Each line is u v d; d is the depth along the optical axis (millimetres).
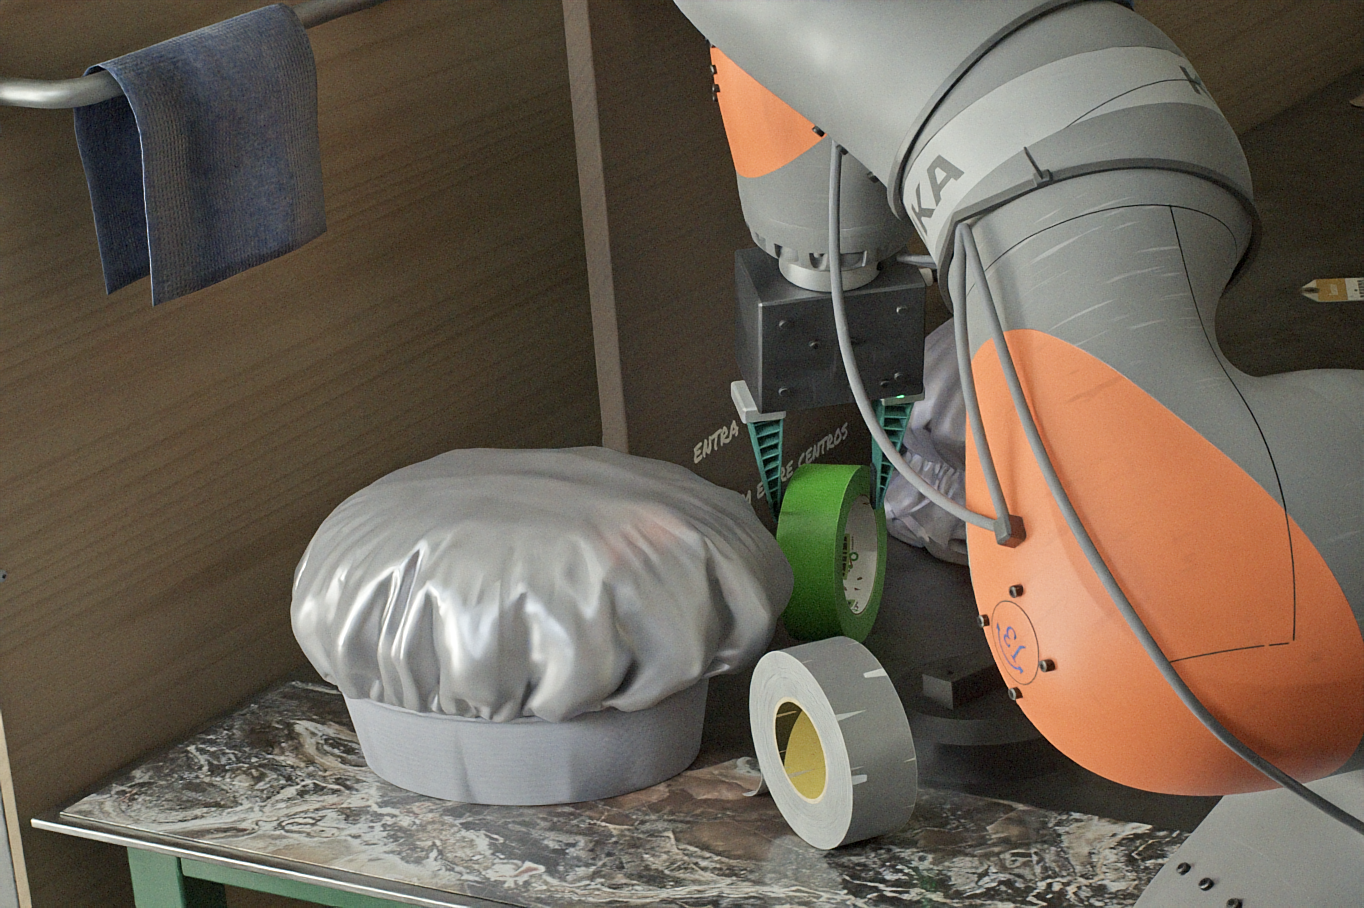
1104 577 1435
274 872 2071
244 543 2309
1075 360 1495
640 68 2322
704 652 2065
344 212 2350
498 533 2076
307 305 2331
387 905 2092
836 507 2269
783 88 1660
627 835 2075
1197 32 3366
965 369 1513
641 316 2360
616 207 2320
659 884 2013
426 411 2451
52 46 2106
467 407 2489
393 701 2109
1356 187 3245
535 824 2098
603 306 2337
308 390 2343
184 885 2174
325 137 2324
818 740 2066
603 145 2299
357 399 2387
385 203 2385
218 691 2306
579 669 2042
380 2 2225
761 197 2123
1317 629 1434
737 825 2077
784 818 2082
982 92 1576
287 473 2336
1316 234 3116
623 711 2099
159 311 2213
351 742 2228
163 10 2181
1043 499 1468
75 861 2213
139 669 2240
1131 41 1587
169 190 2057
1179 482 1450
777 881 2006
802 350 2190
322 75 2314
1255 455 1453
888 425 2268
